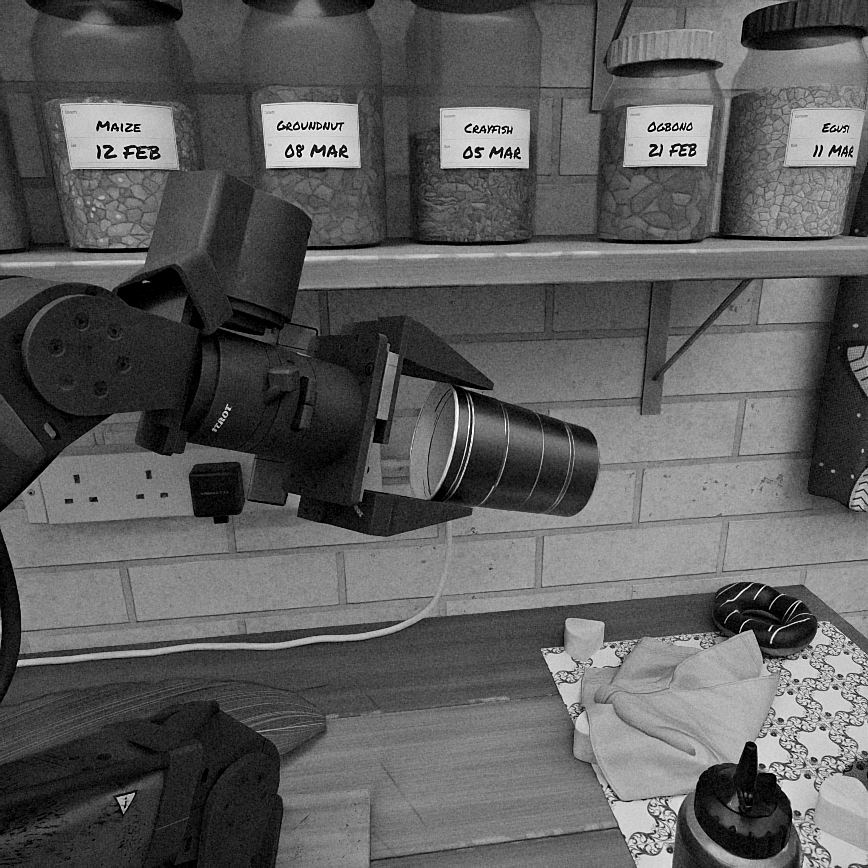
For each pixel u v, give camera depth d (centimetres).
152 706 65.1
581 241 56.1
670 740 55.4
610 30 61.7
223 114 59.8
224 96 59.4
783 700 65.1
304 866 47.6
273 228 34.3
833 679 67.9
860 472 74.0
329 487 40.5
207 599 74.6
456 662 71.1
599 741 56.5
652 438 75.9
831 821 51.0
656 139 49.0
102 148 45.5
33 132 58.3
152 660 71.8
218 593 74.5
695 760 53.2
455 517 45.8
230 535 72.6
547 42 61.6
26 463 26.3
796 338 74.4
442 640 74.6
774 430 77.7
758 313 72.9
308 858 48.2
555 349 71.0
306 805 52.4
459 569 77.8
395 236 65.2
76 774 30.3
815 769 57.3
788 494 80.8
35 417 26.7
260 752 40.3
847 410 72.1
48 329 25.8
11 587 30.6
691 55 47.5
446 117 49.1
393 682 68.2
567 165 65.3
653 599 81.8
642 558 80.8
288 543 73.8
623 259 46.6
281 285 35.1
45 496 65.2
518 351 70.5
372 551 75.5
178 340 30.4
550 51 61.9
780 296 72.6
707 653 66.5
